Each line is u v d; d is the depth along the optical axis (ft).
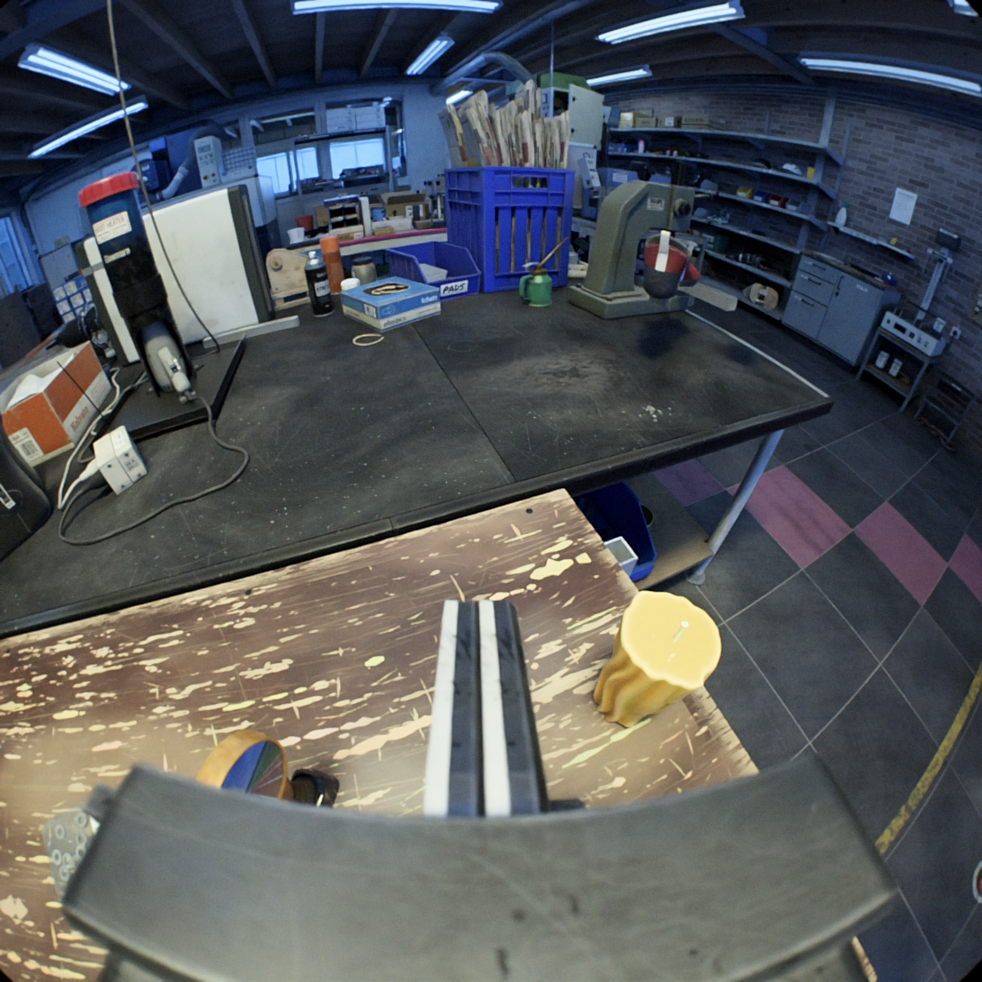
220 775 0.480
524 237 3.509
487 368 2.545
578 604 1.281
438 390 2.344
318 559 1.415
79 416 2.196
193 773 0.818
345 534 1.548
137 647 1.086
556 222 3.494
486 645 0.262
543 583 1.344
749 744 2.869
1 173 5.478
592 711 1.019
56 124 5.304
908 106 4.239
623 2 5.602
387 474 1.804
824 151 7.143
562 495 1.651
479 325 3.117
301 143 13.307
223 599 1.268
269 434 2.064
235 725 0.948
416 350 2.777
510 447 1.938
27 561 1.336
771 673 3.355
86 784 0.695
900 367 8.151
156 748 0.847
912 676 2.945
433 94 13.835
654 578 3.646
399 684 1.086
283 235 16.152
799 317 9.809
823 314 8.971
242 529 1.558
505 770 0.164
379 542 1.477
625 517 3.746
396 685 1.084
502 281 3.760
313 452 1.934
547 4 5.859
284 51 8.139
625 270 3.203
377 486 1.747
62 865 0.469
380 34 7.456
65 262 8.650
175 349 2.335
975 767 1.869
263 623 1.211
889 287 6.803
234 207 2.598
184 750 0.863
